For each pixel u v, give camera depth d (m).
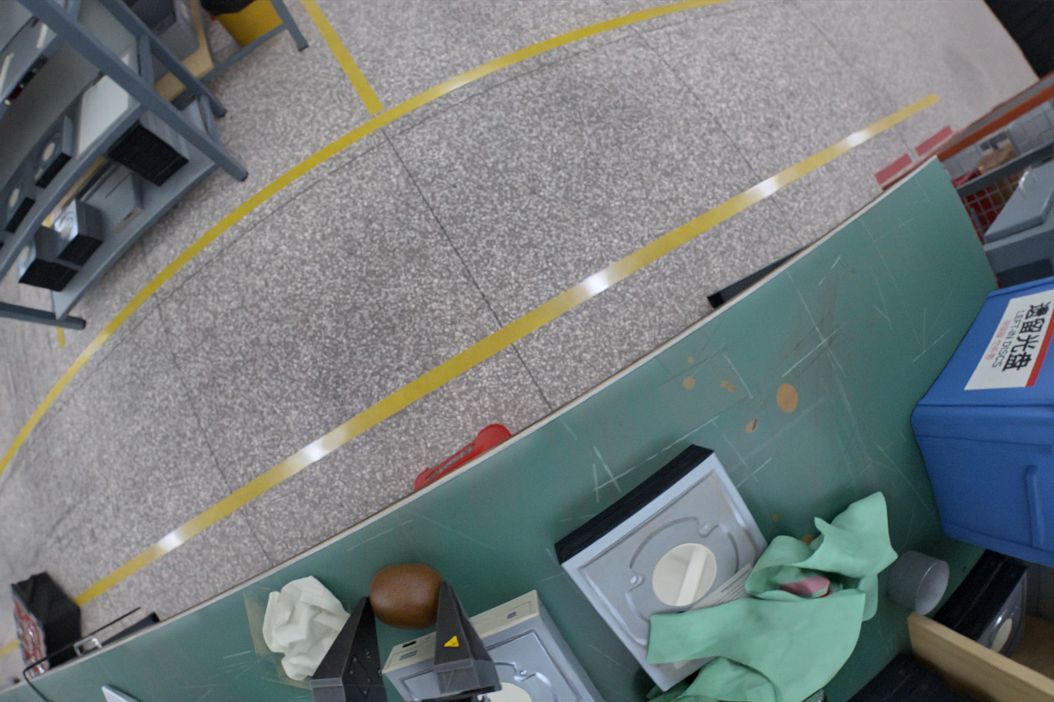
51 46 0.365
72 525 1.095
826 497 0.334
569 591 0.330
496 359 1.146
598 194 1.180
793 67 1.230
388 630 0.327
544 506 0.335
